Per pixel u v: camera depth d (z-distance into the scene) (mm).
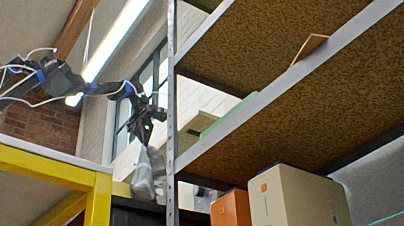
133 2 2071
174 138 1179
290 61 1351
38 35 3565
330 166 1137
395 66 801
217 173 1157
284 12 1169
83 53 3801
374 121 973
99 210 708
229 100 1928
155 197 1141
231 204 959
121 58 3646
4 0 3207
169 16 1444
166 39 3116
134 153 2725
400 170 1015
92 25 3516
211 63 1337
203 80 1384
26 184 778
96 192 721
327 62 780
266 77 1415
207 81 1394
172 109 1191
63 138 3890
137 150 2695
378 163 1078
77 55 3818
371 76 824
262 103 844
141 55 3298
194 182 1138
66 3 3291
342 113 935
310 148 1067
